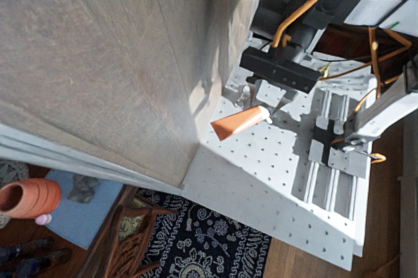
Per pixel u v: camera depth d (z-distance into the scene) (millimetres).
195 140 604
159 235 1375
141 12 192
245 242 1326
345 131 533
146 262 1312
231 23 533
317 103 722
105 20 156
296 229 557
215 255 1305
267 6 280
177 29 269
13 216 644
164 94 299
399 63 1253
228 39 563
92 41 152
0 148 103
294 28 296
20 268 532
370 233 1309
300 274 1239
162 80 278
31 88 123
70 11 129
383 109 390
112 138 216
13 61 109
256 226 566
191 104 443
